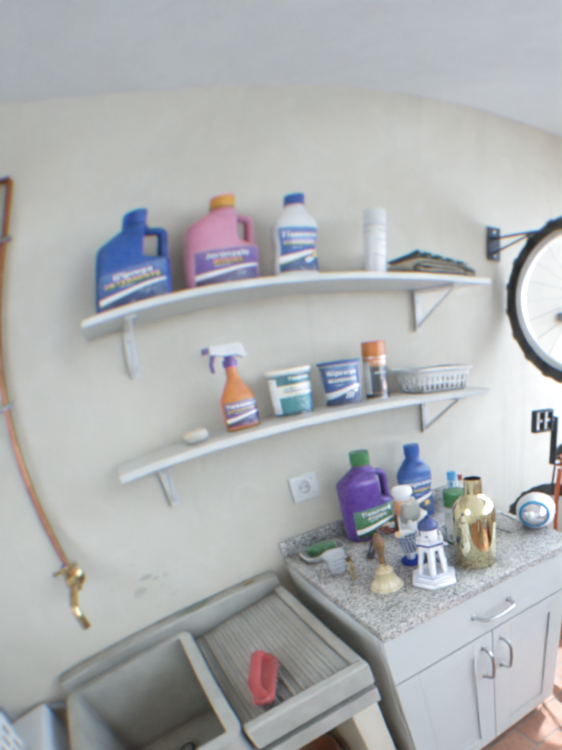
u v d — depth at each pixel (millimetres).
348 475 1098
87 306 413
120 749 863
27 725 652
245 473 957
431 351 1130
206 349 632
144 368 621
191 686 1034
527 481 1790
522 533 1263
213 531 972
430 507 1350
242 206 487
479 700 1362
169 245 449
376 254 709
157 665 929
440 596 993
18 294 230
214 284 532
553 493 1526
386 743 1149
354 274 674
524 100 466
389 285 830
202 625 1017
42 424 500
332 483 1165
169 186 302
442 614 1019
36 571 640
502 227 970
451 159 678
